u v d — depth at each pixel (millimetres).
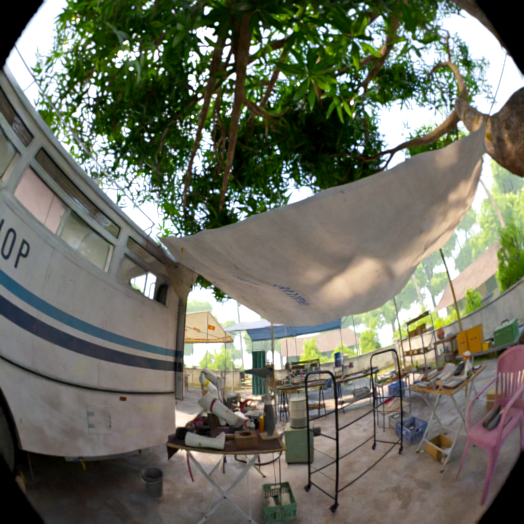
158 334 1906
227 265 1527
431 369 1988
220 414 1236
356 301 2050
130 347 1452
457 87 1503
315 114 3907
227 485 1307
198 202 4068
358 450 1630
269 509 807
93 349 1011
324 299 1824
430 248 1256
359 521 494
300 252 1124
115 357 1235
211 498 812
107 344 1181
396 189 651
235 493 1170
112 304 1337
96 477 559
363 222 818
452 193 585
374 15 740
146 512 543
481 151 303
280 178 6095
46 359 507
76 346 840
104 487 517
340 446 1932
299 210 939
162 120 2637
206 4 746
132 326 1543
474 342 934
